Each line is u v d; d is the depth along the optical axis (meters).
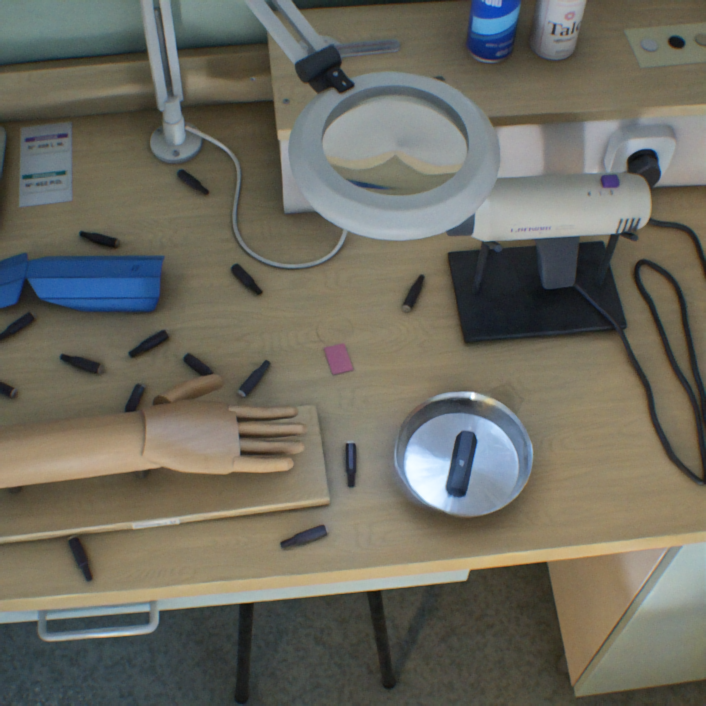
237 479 1.234
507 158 1.397
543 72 1.362
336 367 1.326
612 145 1.381
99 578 1.188
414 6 1.417
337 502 1.240
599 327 1.353
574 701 1.988
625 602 1.568
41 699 1.966
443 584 2.098
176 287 1.381
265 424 1.213
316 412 1.279
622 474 1.265
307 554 1.208
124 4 1.394
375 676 2.006
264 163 1.485
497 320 1.354
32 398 1.297
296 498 1.224
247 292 1.380
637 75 1.365
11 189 1.455
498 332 1.345
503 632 2.052
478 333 1.344
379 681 2.001
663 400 1.315
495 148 0.981
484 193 0.959
